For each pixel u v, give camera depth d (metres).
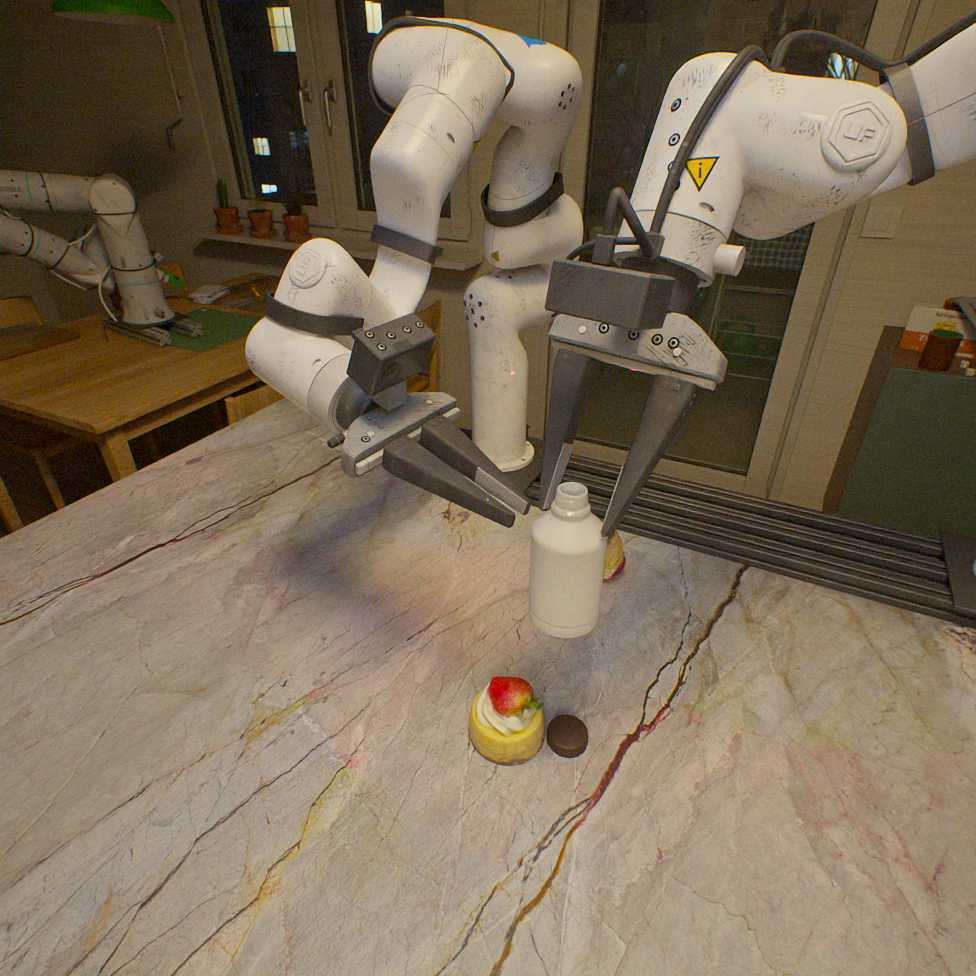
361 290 0.605
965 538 0.888
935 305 1.771
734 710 0.680
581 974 0.479
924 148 0.475
